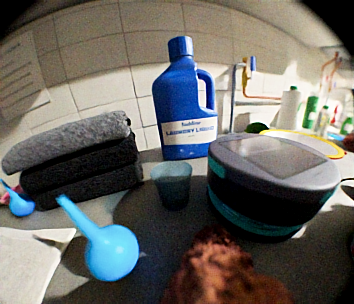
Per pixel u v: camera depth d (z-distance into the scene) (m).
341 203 0.101
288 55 0.355
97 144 0.164
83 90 0.284
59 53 0.210
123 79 0.302
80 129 0.144
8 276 0.071
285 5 0.146
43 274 0.085
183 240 0.123
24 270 0.083
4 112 0.214
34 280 0.076
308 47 0.334
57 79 0.243
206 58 0.322
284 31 0.285
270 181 0.069
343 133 0.340
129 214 0.167
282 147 0.112
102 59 0.257
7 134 0.250
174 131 0.261
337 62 0.391
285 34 0.295
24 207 0.166
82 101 0.298
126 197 0.203
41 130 0.293
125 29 0.229
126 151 0.189
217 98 0.405
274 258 0.085
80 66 0.248
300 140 0.264
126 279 0.093
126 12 0.202
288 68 0.392
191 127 0.256
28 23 0.126
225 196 0.109
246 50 0.325
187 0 0.208
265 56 0.347
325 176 0.059
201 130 0.261
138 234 0.137
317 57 0.375
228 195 0.104
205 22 0.255
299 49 0.341
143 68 0.300
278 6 0.163
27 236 0.128
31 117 0.263
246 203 0.089
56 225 0.156
